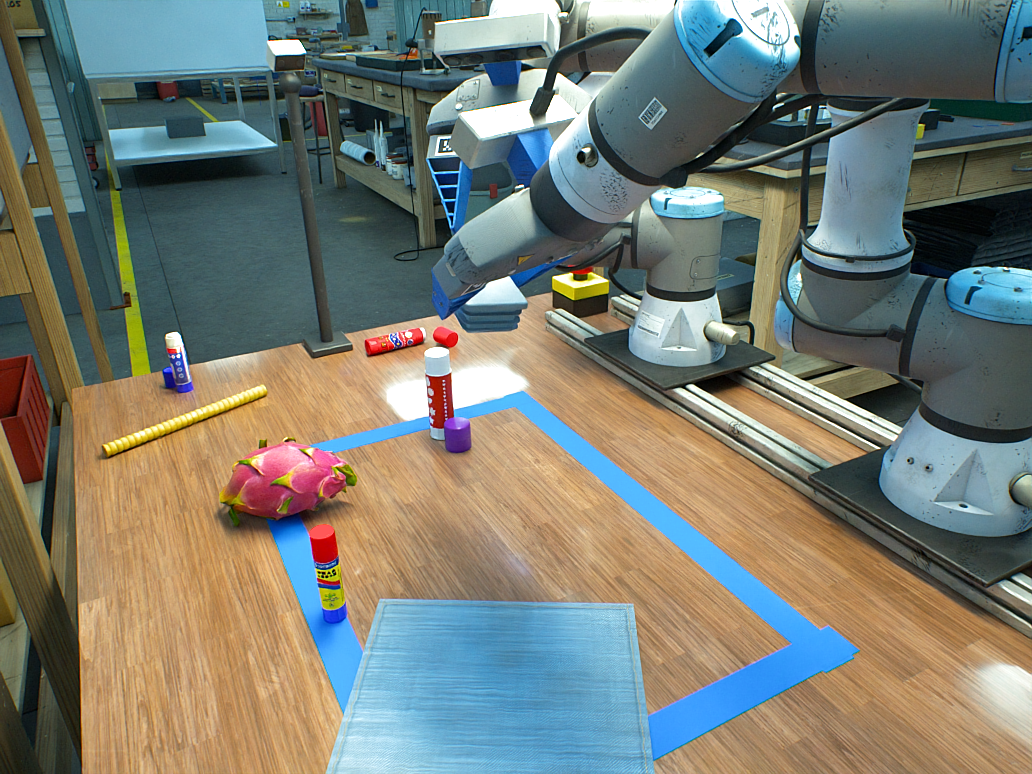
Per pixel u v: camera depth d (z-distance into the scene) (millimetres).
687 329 977
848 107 608
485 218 479
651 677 579
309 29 13096
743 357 1008
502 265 484
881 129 606
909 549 688
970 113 2322
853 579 672
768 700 558
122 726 552
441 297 546
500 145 487
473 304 564
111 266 3480
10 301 3366
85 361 3004
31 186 2041
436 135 644
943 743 524
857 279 659
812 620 629
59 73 3134
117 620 648
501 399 996
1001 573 621
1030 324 599
